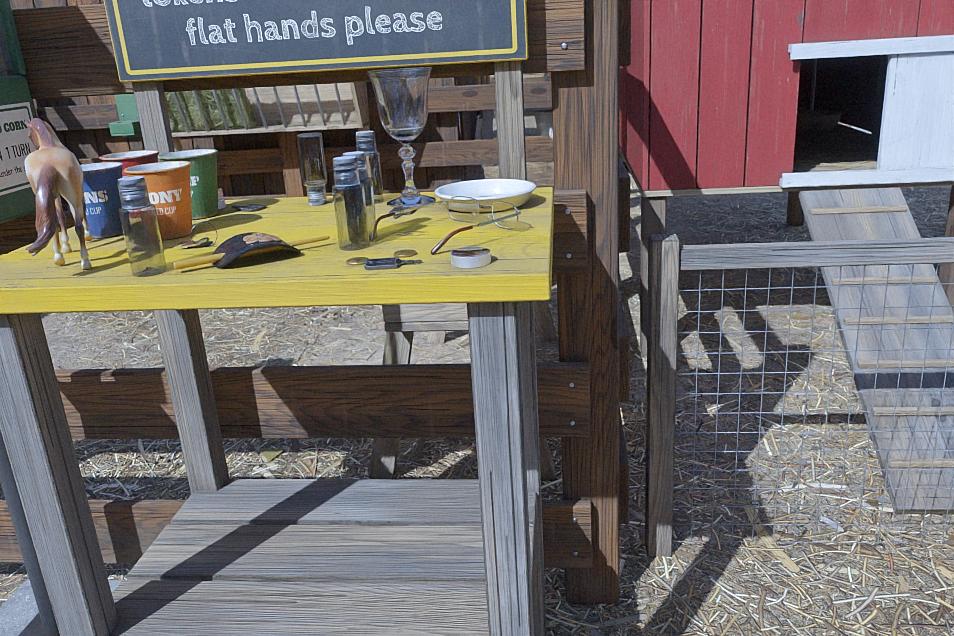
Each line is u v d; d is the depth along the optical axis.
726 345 2.606
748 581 1.501
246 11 1.098
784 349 2.547
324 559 1.123
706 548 1.603
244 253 0.809
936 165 2.240
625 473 1.477
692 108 2.271
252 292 0.773
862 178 2.259
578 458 1.363
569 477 1.377
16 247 1.299
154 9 1.108
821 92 3.744
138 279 0.799
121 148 4.480
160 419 1.384
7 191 1.124
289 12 1.093
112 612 1.006
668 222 4.288
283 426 1.366
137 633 1.000
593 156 1.190
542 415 1.314
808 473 1.845
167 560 1.142
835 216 2.208
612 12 1.121
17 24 1.177
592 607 1.458
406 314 1.680
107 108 4.324
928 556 1.540
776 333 2.681
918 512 1.661
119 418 1.391
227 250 0.831
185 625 1.009
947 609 1.401
